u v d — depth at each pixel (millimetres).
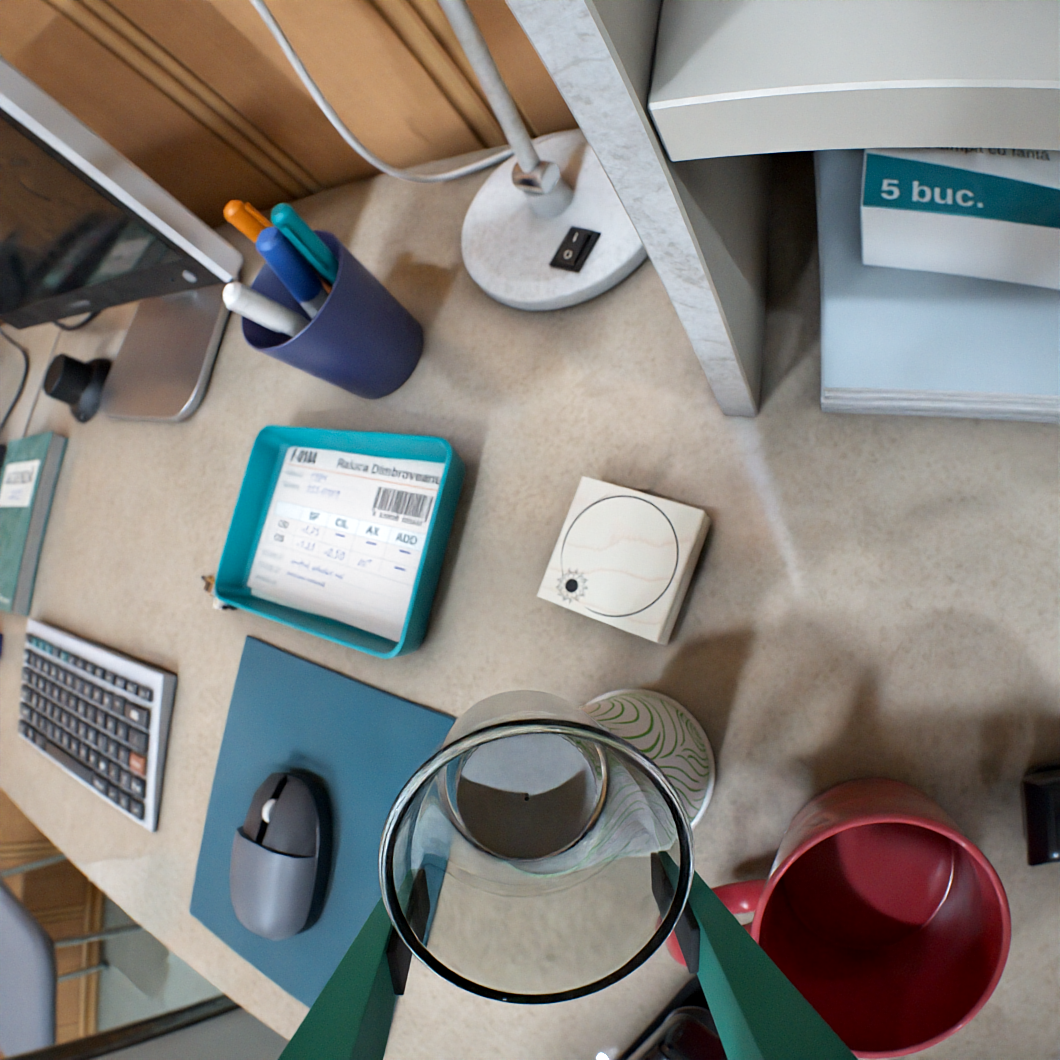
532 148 339
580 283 362
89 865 479
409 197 476
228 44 375
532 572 351
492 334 402
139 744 449
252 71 402
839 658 271
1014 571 242
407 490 396
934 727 244
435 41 364
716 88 134
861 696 262
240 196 570
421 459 397
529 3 115
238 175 536
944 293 260
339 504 420
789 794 266
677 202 173
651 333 352
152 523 529
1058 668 224
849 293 281
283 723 402
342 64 391
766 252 322
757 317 299
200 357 534
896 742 250
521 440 374
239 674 431
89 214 346
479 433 388
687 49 141
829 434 295
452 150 473
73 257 410
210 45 375
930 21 112
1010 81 101
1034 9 100
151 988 1409
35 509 628
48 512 641
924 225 237
